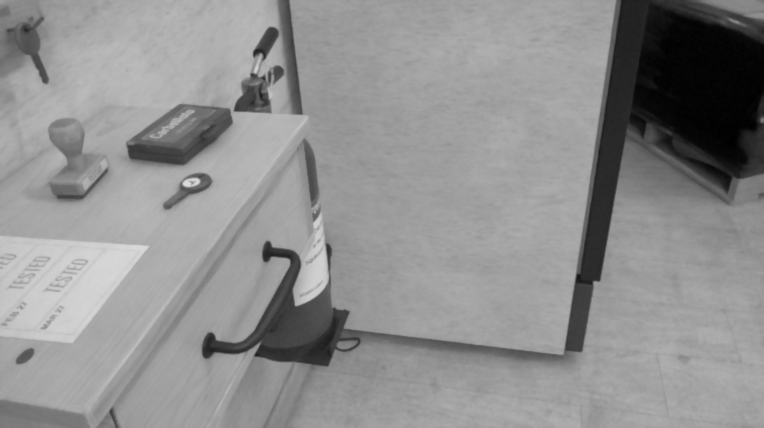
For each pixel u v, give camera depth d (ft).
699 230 6.391
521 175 4.160
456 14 3.694
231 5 3.318
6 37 1.849
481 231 4.458
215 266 1.686
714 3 7.364
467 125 4.052
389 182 4.403
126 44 2.482
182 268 1.520
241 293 1.862
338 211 4.627
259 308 2.005
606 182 4.066
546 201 4.223
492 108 3.955
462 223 4.456
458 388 4.809
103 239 1.637
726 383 4.737
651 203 6.843
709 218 6.561
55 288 1.472
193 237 1.628
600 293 5.651
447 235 4.537
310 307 3.447
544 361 5.002
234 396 3.754
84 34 2.242
